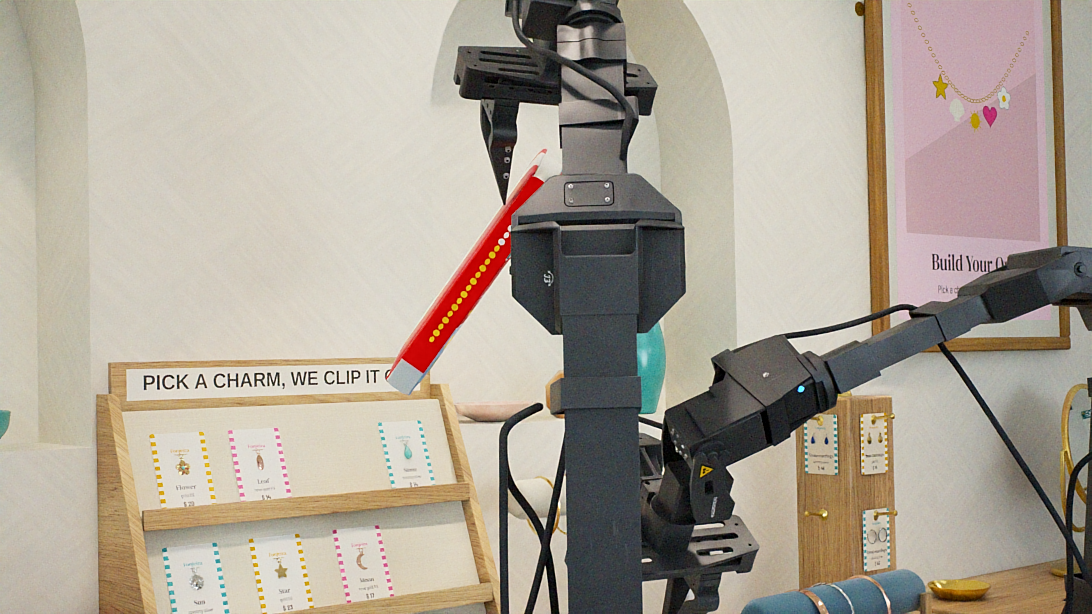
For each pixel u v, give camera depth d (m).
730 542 1.110
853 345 1.052
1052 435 2.404
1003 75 2.318
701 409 1.036
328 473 1.446
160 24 1.401
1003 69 2.319
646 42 1.969
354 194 1.537
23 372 1.444
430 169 1.602
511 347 1.847
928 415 2.183
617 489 0.761
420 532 1.487
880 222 2.088
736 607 1.898
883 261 2.088
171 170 1.403
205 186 1.426
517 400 1.850
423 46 1.601
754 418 1.023
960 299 1.071
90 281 1.347
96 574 1.342
